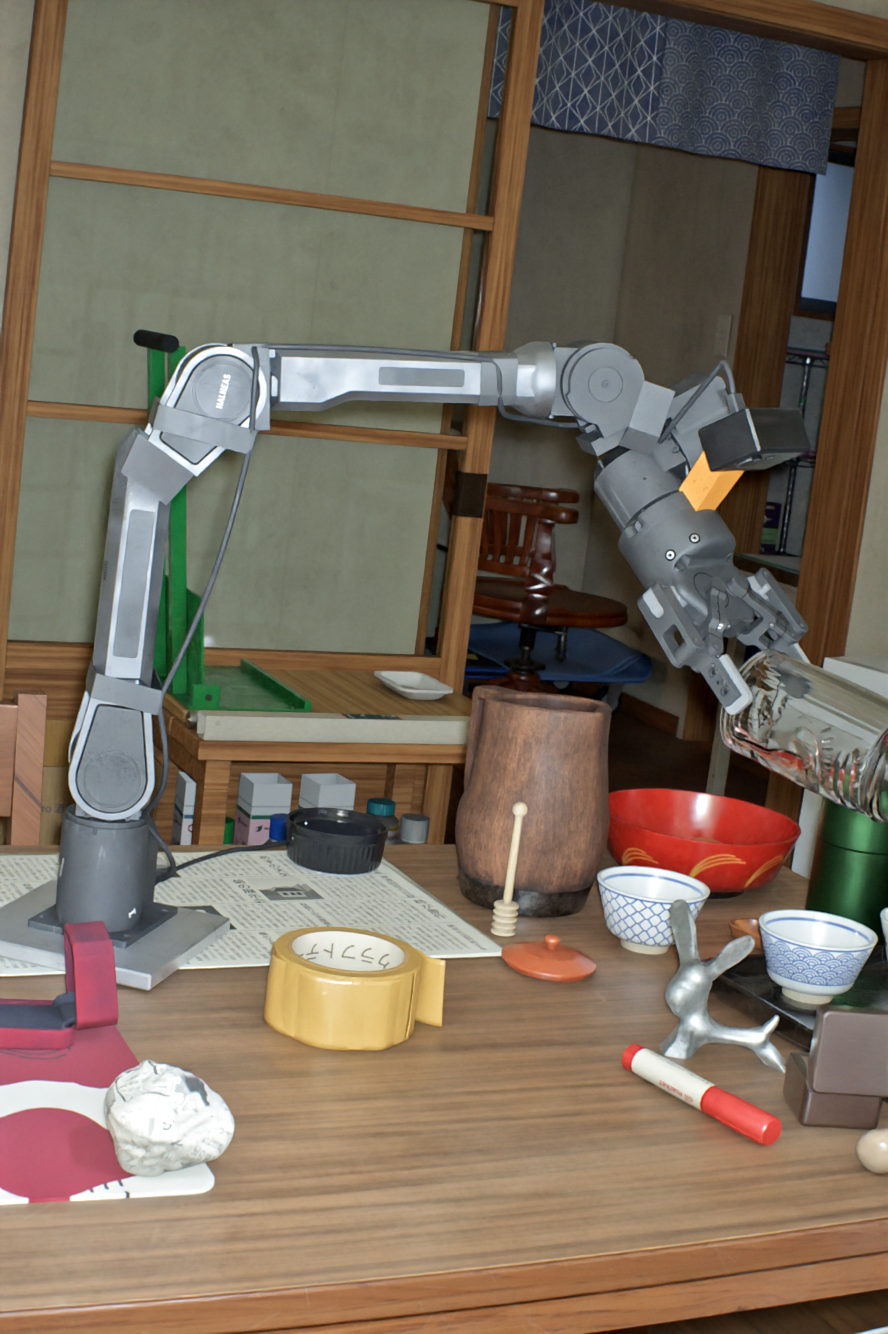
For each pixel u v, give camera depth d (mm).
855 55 3964
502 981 1472
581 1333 1142
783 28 3757
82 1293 938
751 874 1724
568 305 6360
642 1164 1169
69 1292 937
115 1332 936
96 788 1382
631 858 1744
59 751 3322
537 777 1610
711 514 1405
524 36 3519
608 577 6433
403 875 1710
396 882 1686
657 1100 1272
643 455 1424
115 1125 1054
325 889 1642
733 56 3959
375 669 3669
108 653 1384
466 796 1658
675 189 6108
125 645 1385
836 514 4089
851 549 4051
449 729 3190
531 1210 1091
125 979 1358
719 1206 1120
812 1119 1248
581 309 6382
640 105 3904
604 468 1432
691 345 6002
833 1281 1215
